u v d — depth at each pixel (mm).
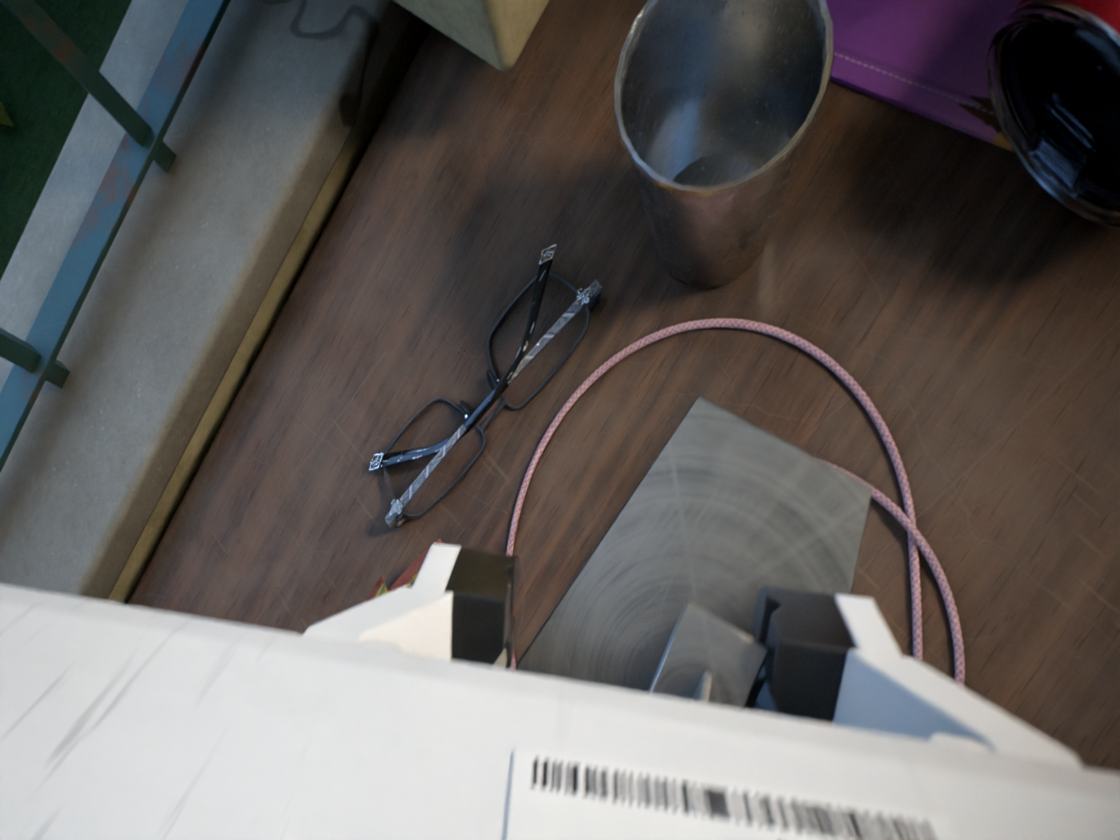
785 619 110
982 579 329
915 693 94
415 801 68
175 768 73
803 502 125
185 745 76
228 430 491
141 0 508
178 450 487
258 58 465
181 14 493
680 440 130
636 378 393
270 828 66
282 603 464
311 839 65
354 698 80
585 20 421
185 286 472
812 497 124
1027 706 319
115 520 479
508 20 372
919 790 67
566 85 422
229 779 72
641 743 73
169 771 73
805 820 64
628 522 133
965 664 328
